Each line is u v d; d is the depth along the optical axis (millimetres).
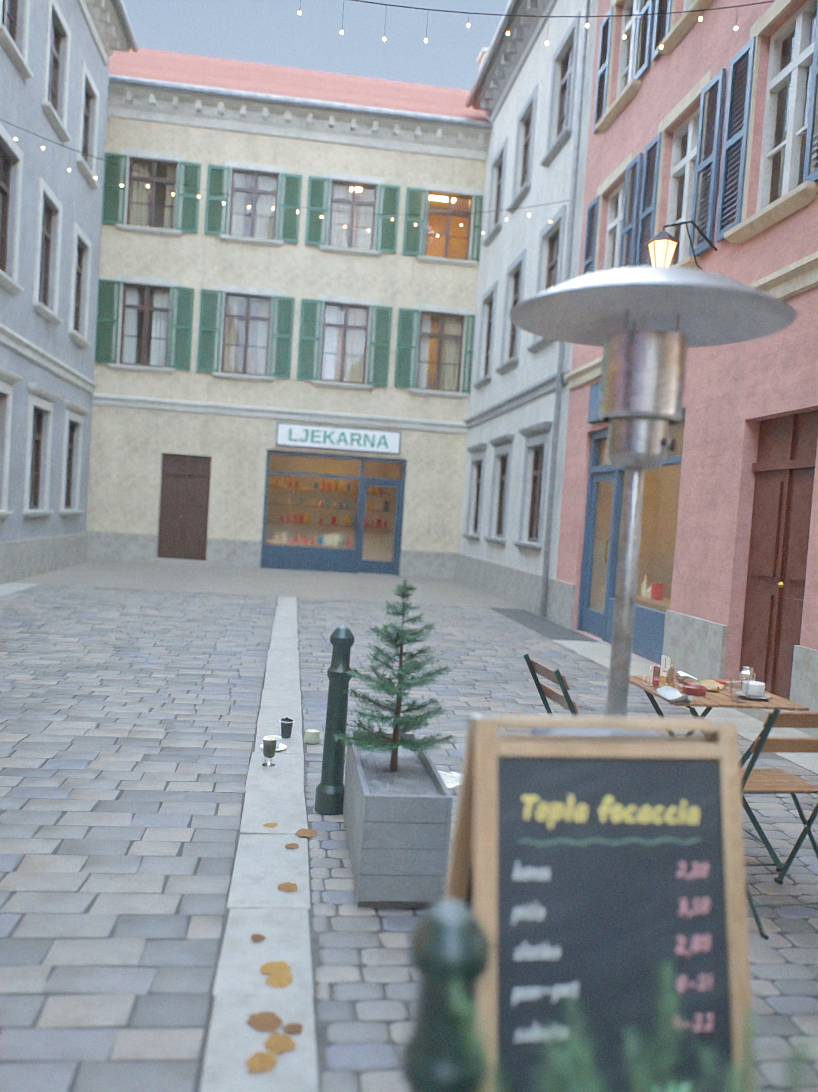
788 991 2736
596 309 2784
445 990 1167
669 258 8242
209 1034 2323
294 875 3357
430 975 1160
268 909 3060
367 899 3089
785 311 2394
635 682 3981
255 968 2662
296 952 2775
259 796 4242
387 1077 2191
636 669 8859
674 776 1873
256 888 3219
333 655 4049
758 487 7574
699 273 2263
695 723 1896
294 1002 2493
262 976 2620
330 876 3384
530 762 1814
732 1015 1802
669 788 1866
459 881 1938
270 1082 2143
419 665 3407
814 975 2849
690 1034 1784
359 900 3085
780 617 7163
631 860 1822
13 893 3068
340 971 2678
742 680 3986
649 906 1813
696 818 1867
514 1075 1700
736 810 1880
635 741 1915
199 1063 2206
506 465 16500
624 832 1829
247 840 3675
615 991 1768
